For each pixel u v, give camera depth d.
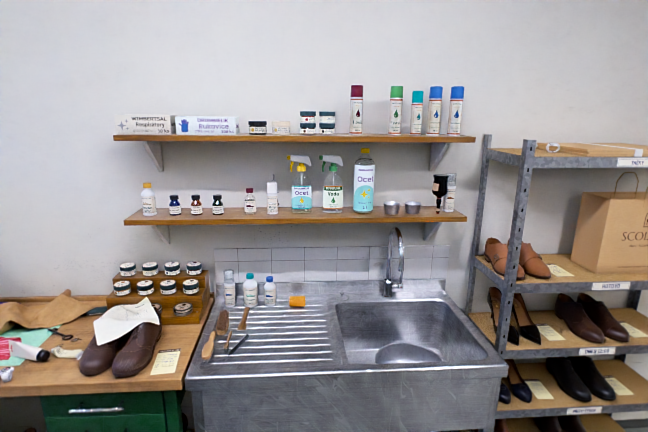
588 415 2.197
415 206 1.655
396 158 1.763
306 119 1.537
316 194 1.777
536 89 1.732
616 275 1.682
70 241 1.746
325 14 1.590
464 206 1.846
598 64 1.725
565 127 1.786
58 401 1.305
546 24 1.665
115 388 1.275
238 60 1.609
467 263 1.922
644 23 1.695
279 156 1.721
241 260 1.821
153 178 1.703
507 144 1.785
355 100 1.574
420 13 1.616
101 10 1.525
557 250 1.942
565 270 1.730
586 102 1.764
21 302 1.779
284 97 1.660
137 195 1.717
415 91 1.573
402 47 1.645
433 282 1.917
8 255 1.740
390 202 1.712
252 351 1.445
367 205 1.663
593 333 1.728
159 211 1.677
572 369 1.900
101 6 1.522
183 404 2.002
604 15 1.674
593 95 1.758
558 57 1.704
